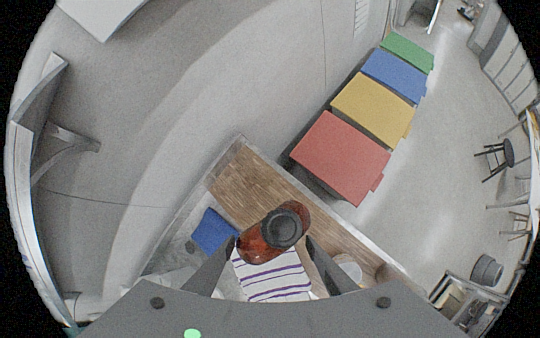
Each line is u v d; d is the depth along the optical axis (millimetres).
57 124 103
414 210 1027
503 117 680
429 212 975
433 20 1041
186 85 320
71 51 67
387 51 846
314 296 384
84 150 173
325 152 772
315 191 1297
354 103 793
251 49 383
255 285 426
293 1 336
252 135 666
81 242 217
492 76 720
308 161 783
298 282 394
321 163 764
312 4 385
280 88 599
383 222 1086
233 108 489
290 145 1063
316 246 133
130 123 260
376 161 696
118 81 188
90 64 119
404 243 983
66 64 67
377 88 778
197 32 249
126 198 341
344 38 674
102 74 152
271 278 423
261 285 422
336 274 88
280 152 1010
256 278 432
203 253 506
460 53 1096
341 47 717
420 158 1108
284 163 1179
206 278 81
